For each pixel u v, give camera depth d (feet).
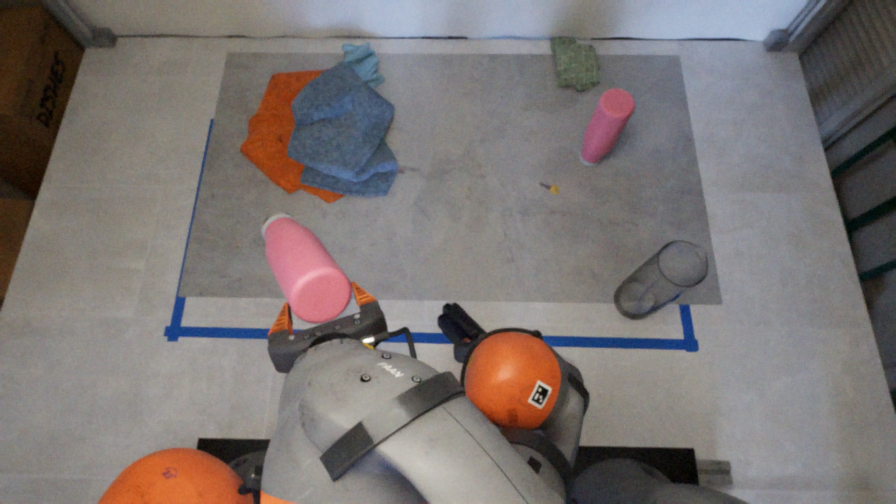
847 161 5.315
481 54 4.334
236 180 3.950
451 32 4.366
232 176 3.963
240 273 3.689
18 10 5.031
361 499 0.929
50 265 3.733
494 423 2.107
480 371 2.078
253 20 4.247
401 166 3.973
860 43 5.435
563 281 3.637
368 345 1.417
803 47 6.184
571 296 3.598
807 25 4.018
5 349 3.525
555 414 2.139
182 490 1.774
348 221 3.819
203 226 3.820
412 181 3.927
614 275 3.647
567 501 1.812
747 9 4.077
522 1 4.051
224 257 3.733
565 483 1.781
